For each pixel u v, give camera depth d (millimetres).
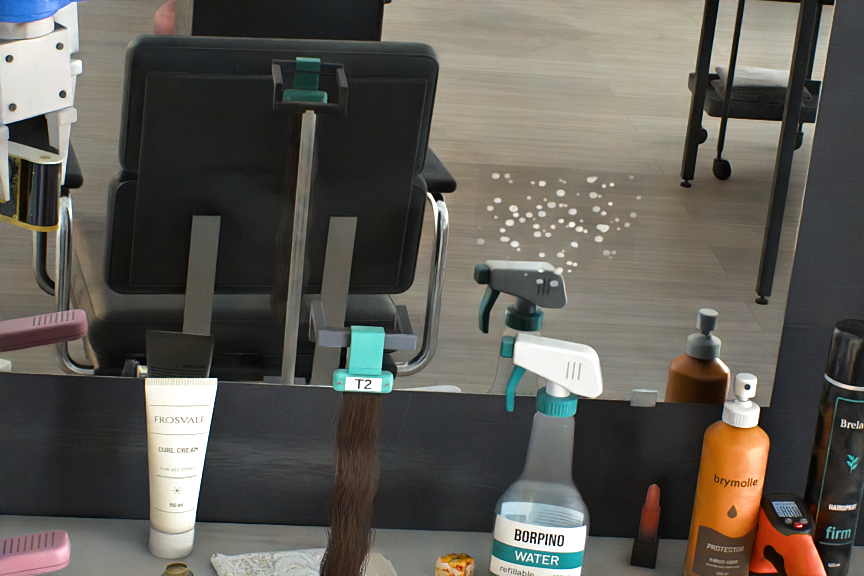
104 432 2071
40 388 2048
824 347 2122
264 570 2012
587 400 2114
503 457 2125
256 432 2088
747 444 2028
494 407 2106
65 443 2070
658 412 2127
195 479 2024
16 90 1827
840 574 2101
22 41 1815
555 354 1970
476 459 2123
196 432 2012
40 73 1836
